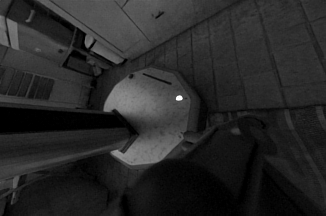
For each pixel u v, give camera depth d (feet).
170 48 2.232
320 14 1.039
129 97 1.356
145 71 1.263
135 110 1.223
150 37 2.187
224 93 1.417
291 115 0.999
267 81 1.176
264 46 1.260
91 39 2.457
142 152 1.018
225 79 1.447
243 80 1.316
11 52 3.057
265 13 1.323
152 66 1.206
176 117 0.869
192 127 0.778
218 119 1.370
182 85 0.902
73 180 2.962
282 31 1.187
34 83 3.197
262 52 1.259
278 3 1.263
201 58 1.736
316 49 1.012
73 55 4.082
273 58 1.189
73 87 4.297
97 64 3.752
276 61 1.164
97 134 0.833
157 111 1.011
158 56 2.424
